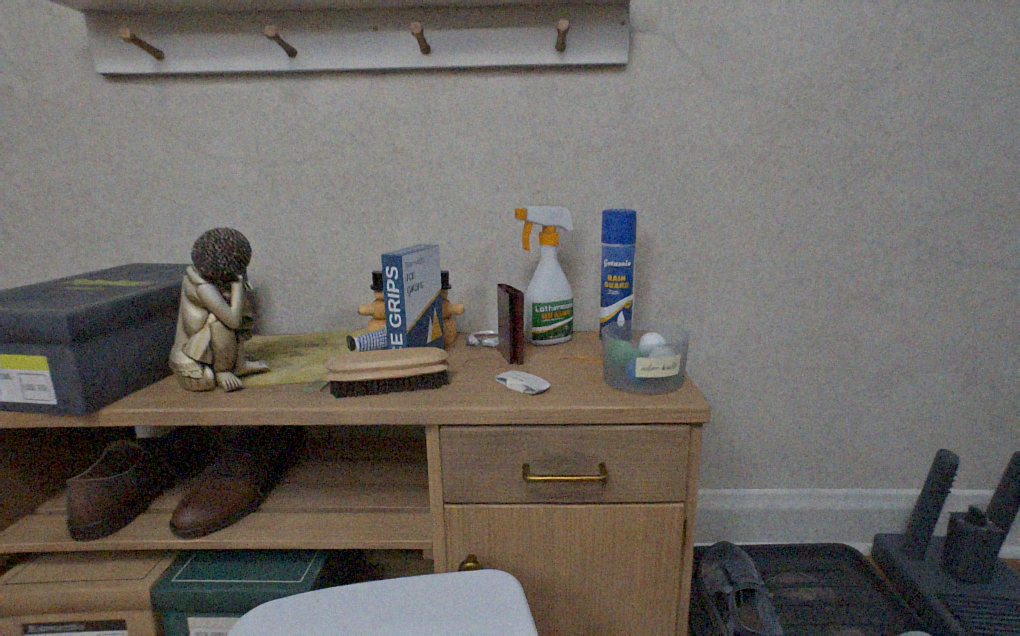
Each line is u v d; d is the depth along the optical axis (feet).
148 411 2.378
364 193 3.328
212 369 2.552
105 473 2.878
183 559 2.771
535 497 2.426
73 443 3.106
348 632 1.785
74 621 2.631
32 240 3.440
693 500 2.473
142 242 3.429
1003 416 3.594
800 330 3.481
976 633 2.860
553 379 2.628
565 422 2.350
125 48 3.096
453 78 3.157
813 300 3.432
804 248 3.354
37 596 2.581
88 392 2.328
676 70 3.121
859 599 3.332
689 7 3.040
